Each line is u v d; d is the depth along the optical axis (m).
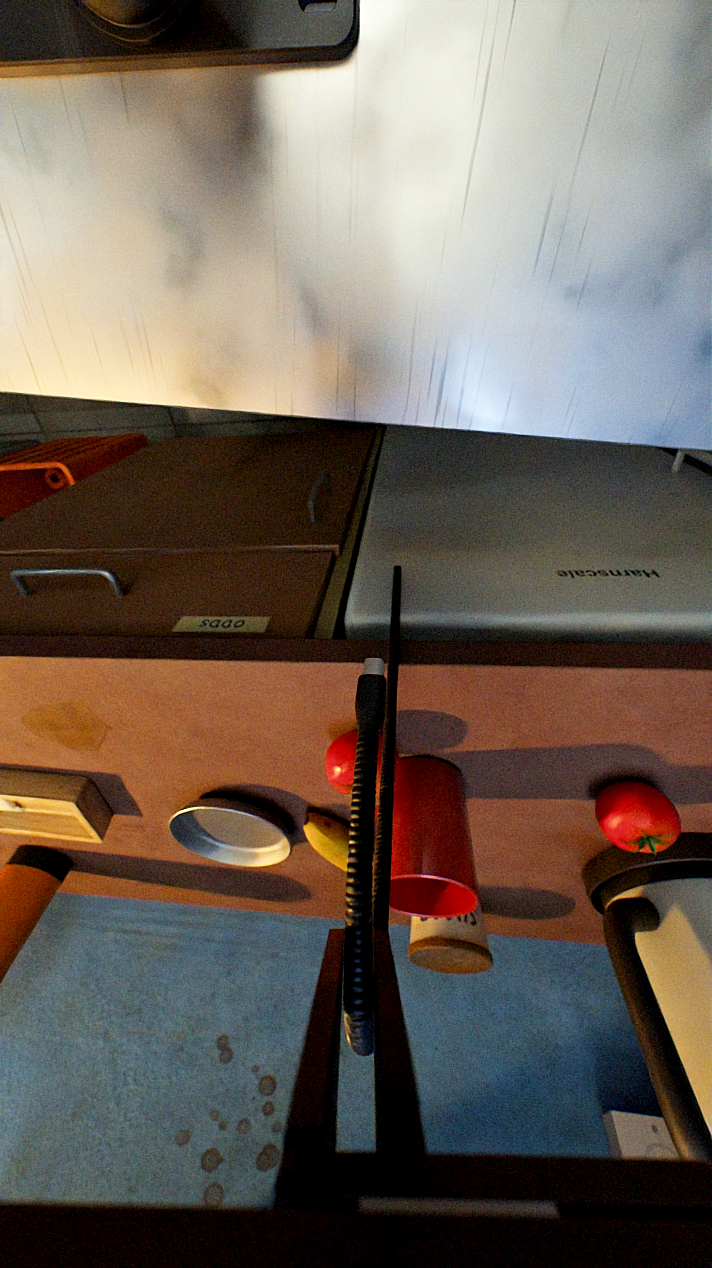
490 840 0.426
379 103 0.191
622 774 0.344
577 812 0.382
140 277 0.238
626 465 0.636
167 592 0.428
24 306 0.252
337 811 0.424
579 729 0.318
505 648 0.305
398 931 0.581
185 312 0.245
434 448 0.794
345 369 0.254
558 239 0.211
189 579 0.447
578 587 0.372
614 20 0.171
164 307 0.245
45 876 0.535
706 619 0.327
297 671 0.314
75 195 0.220
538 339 0.235
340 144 0.199
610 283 0.218
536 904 0.501
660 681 0.283
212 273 0.233
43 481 1.150
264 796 0.422
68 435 1.183
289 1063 0.484
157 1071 0.486
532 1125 0.435
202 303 0.242
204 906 0.623
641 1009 0.293
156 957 0.575
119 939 0.596
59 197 0.221
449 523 0.505
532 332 0.234
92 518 0.619
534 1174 0.051
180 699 0.347
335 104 0.192
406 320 0.237
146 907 0.627
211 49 0.180
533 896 0.489
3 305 0.253
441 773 0.342
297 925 0.595
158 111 0.199
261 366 0.258
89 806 0.433
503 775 0.361
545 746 0.334
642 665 0.282
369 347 0.246
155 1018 0.524
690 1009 0.317
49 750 0.414
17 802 0.469
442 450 0.779
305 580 0.428
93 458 0.960
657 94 0.181
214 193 0.214
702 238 0.205
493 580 0.392
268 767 0.392
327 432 0.998
